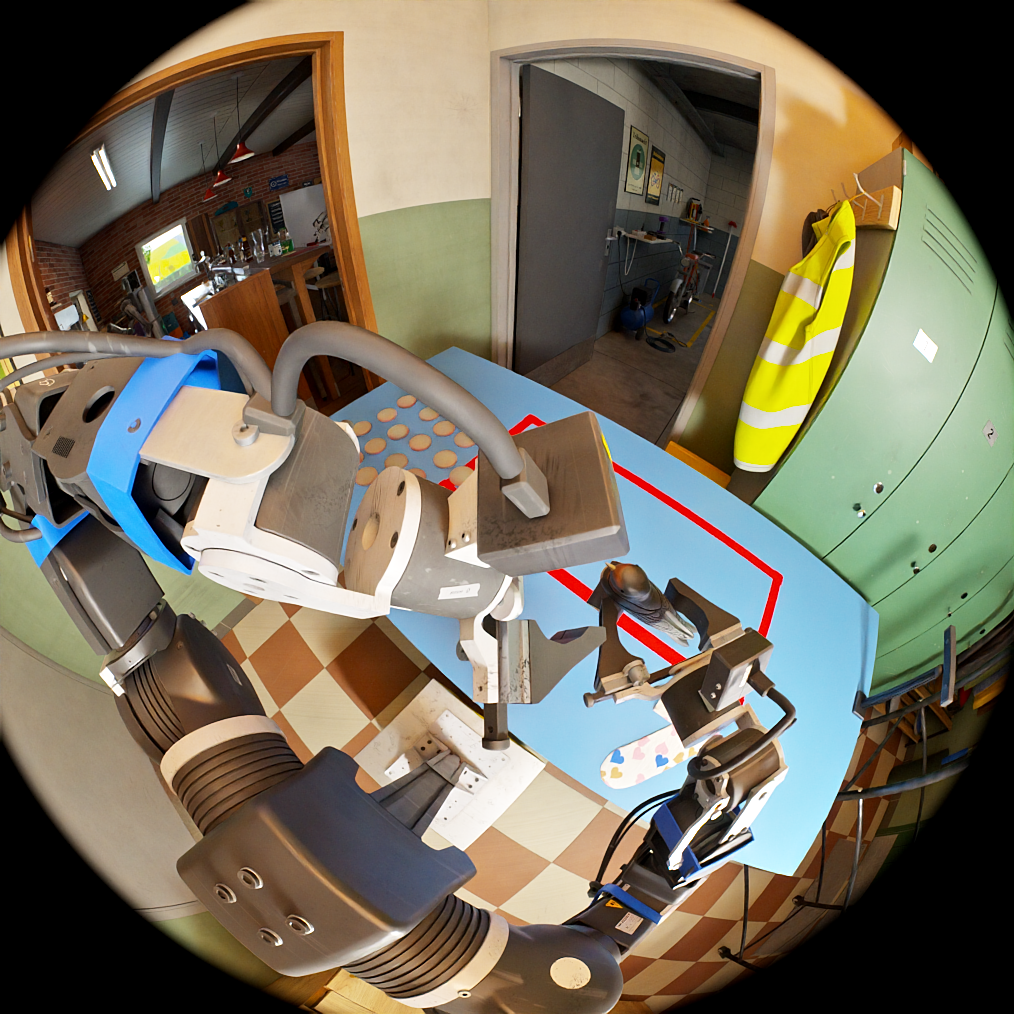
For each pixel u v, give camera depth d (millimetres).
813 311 382
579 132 989
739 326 856
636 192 1873
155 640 119
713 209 3324
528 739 434
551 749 422
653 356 2708
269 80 688
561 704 468
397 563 109
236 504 69
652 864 144
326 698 1102
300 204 3037
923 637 339
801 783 281
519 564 100
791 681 429
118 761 376
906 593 401
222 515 67
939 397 199
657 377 2480
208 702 125
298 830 77
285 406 74
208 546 74
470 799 575
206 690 128
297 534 83
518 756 653
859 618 471
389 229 918
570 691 481
